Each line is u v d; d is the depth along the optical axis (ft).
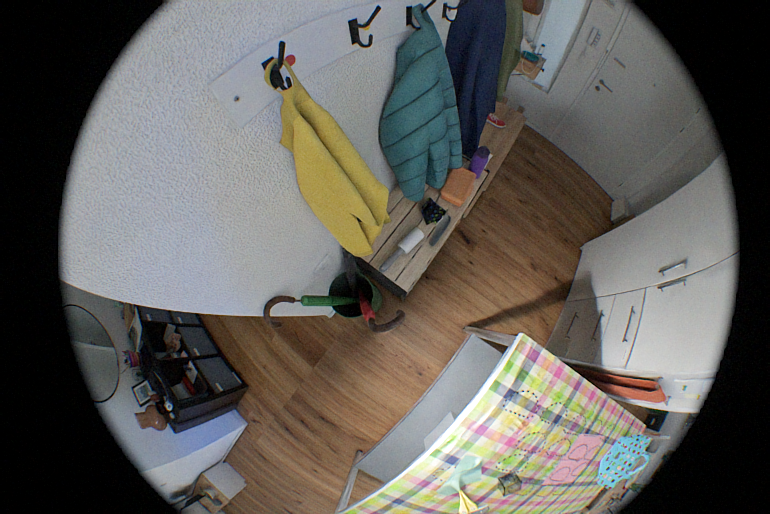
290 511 2.374
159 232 0.601
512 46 1.946
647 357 1.142
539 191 5.344
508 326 4.358
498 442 1.647
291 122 0.914
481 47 1.529
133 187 0.351
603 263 3.387
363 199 1.708
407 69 1.260
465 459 1.598
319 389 4.012
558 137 5.549
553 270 4.689
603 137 4.030
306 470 3.217
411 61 1.238
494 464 1.534
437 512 1.268
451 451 1.654
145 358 1.667
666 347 0.847
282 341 4.317
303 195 1.550
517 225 5.042
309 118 0.949
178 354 2.804
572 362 2.905
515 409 1.772
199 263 0.971
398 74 1.405
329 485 3.075
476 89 2.101
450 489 1.383
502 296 4.558
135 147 0.275
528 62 3.018
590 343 2.609
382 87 1.484
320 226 2.139
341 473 3.263
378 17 0.795
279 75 0.701
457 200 2.766
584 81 3.139
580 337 2.987
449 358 4.212
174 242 0.725
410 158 2.007
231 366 3.989
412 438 3.065
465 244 4.917
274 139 1.032
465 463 1.576
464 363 3.498
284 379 4.047
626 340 1.747
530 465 1.444
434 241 2.786
